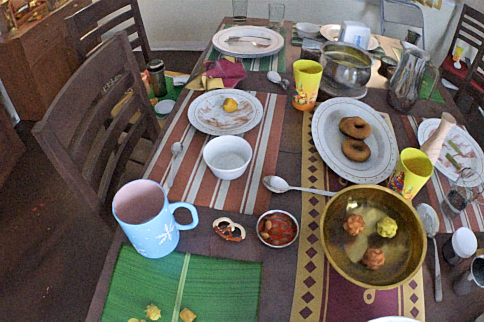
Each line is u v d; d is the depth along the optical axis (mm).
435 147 522
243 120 764
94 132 671
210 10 2331
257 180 639
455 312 403
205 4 2290
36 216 1413
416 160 542
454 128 737
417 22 1784
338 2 2078
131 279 484
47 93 1854
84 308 1092
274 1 2186
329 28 1182
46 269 1201
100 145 718
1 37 1497
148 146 1783
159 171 657
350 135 682
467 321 383
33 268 1194
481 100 1080
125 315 436
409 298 442
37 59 1651
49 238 1325
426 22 1976
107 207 707
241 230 547
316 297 463
